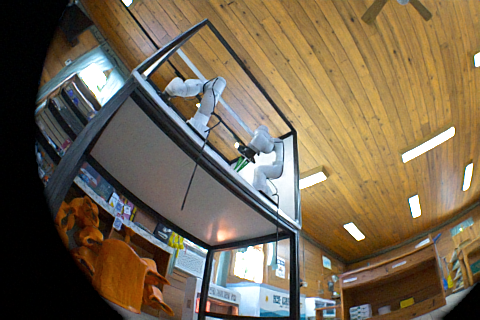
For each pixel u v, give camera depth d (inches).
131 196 47.55
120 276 35.64
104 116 21.97
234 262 122.99
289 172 72.65
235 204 47.10
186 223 54.70
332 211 203.36
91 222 48.36
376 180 176.40
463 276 89.49
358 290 80.66
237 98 132.09
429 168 169.86
